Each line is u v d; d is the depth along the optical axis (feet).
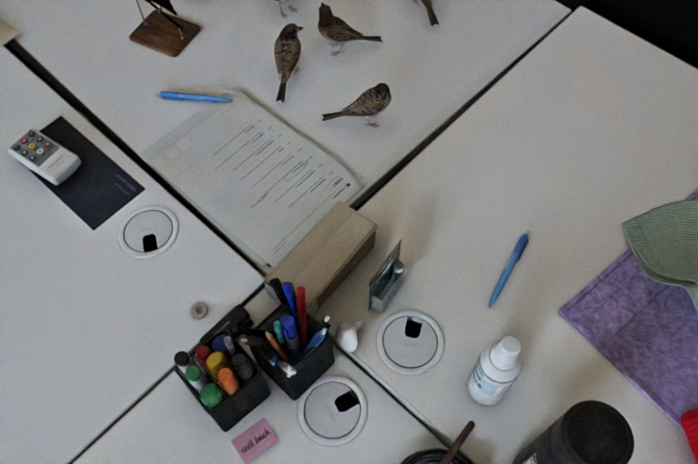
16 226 3.302
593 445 1.924
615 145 3.432
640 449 2.653
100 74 3.856
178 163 3.485
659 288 2.998
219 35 4.005
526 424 2.710
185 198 3.404
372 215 3.235
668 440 2.670
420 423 2.770
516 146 3.438
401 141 3.572
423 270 3.078
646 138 3.452
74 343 2.981
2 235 3.276
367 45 3.944
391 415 2.789
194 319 3.032
